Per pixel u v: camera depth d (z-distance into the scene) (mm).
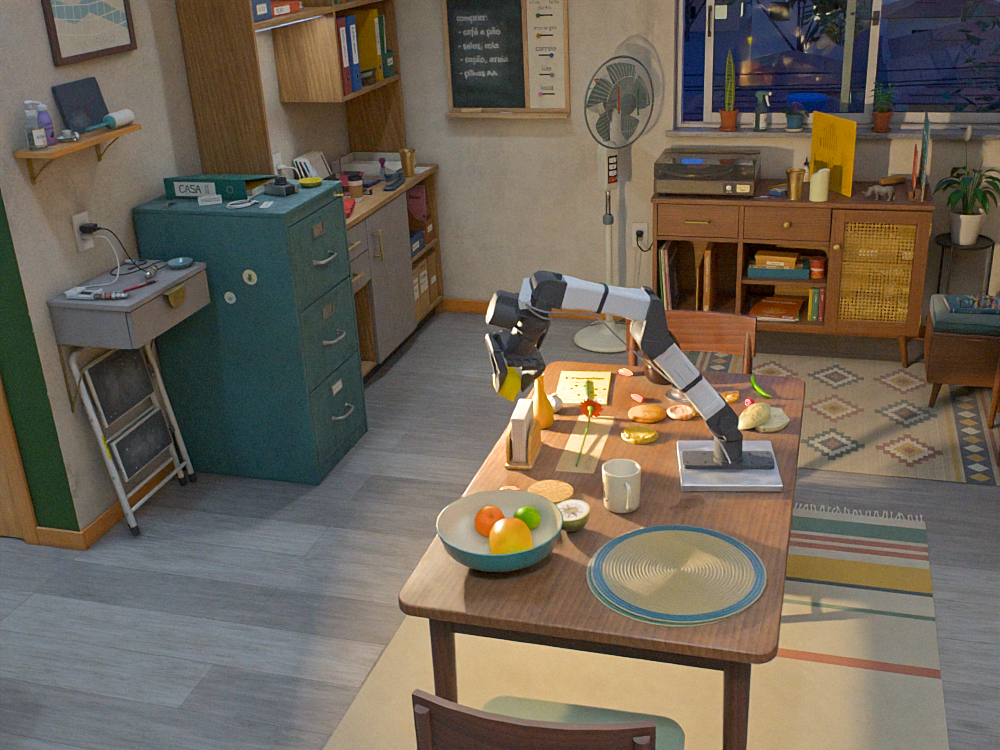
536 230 5406
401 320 5077
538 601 2019
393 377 4935
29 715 2924
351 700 2921
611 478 2262
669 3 4813
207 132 4139
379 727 2814
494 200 5406
